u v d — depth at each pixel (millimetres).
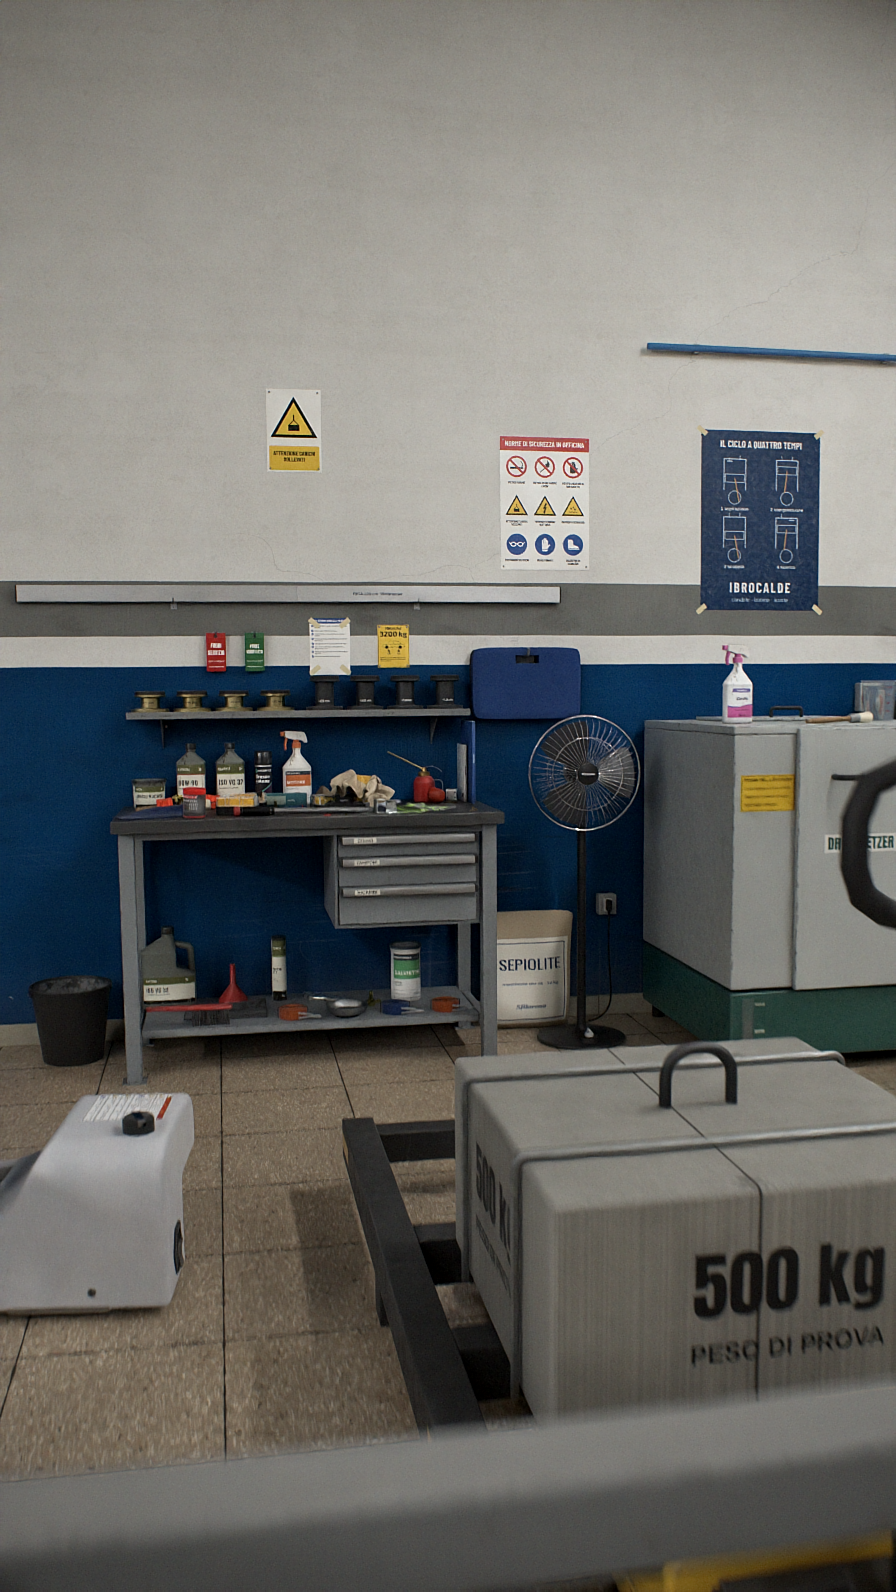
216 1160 3474
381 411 4656
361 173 4563
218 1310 2619
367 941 4834
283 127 4500
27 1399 2281
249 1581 593
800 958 4138
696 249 4805
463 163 4623
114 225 4432
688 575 4920
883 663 5098
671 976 4680
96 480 4504
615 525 4851
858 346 4955
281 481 4617
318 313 4584
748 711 4284
